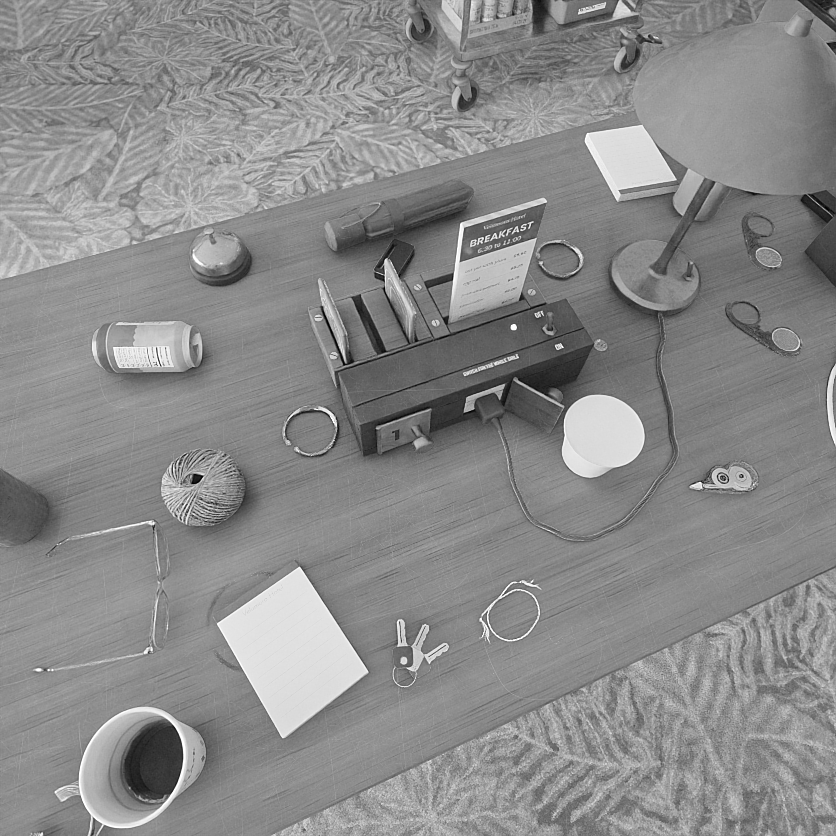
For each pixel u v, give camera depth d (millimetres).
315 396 807
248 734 626
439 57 2586
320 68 2528
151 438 773
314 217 951
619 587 706
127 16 2649
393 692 648
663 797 1385
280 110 2403
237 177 2229
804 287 918
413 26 2551
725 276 923
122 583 691
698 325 880
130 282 883
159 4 2696
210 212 2148
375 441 743
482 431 792
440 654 665
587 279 912
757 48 590
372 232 901
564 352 741
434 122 2399
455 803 1367
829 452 793
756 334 872
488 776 1393
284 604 670
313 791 605
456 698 647
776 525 746
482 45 2233
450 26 2280
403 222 908
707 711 1469
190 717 632
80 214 2125
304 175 2245
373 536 724
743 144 596
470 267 726
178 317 858
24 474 746
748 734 1449
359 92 2467
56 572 694
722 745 1437
